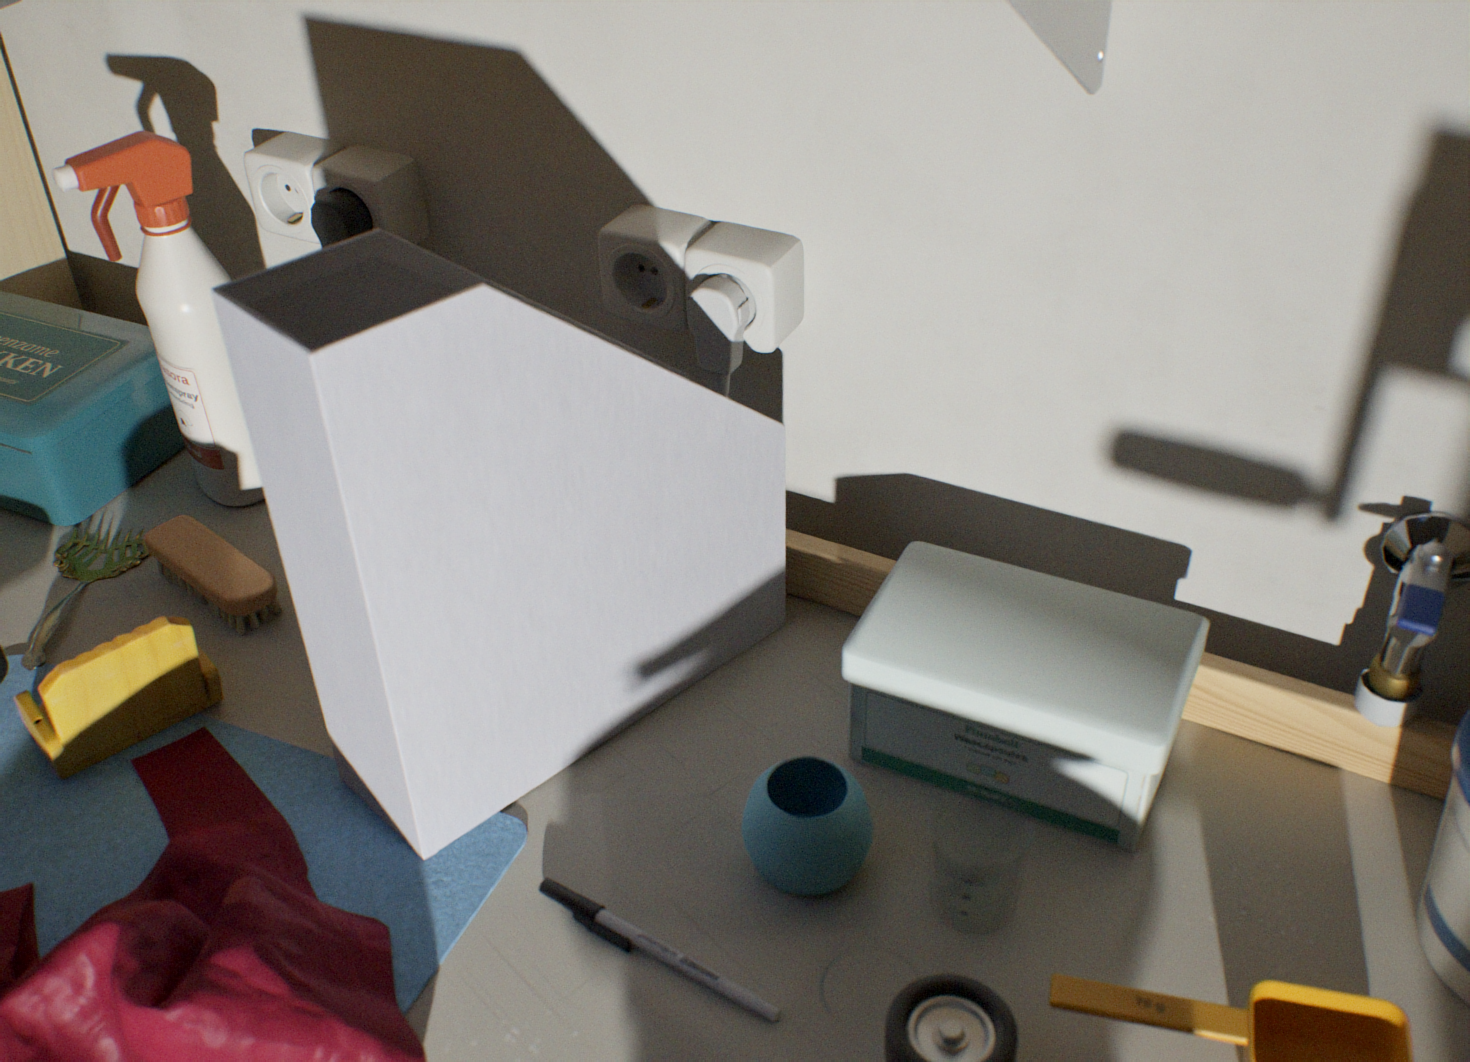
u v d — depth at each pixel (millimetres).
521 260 1016
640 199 936
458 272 751
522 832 816
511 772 821
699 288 872
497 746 803
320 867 801
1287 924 753
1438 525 787
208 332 992
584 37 888
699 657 902
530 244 1004
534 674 799
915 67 795
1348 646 866
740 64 846
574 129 931
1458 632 825
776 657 929
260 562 1027
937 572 850
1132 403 845
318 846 813
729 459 837
